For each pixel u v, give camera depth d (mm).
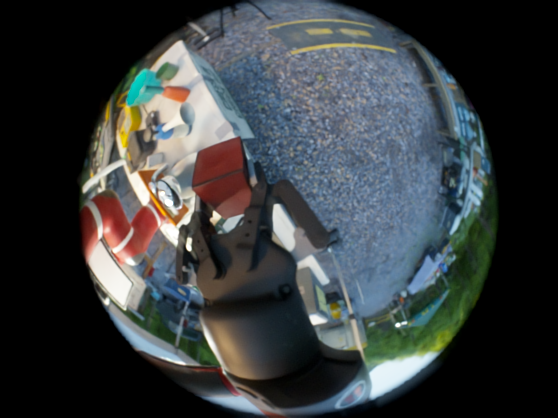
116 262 121
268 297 63
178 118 184
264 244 82
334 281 2275
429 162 1072
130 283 159
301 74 724
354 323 700
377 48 365
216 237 91
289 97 838
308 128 993
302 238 86
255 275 73
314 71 694
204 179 93
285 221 540
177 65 139
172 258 1898
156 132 185
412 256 2265
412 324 2204
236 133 379
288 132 998
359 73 661
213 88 299
